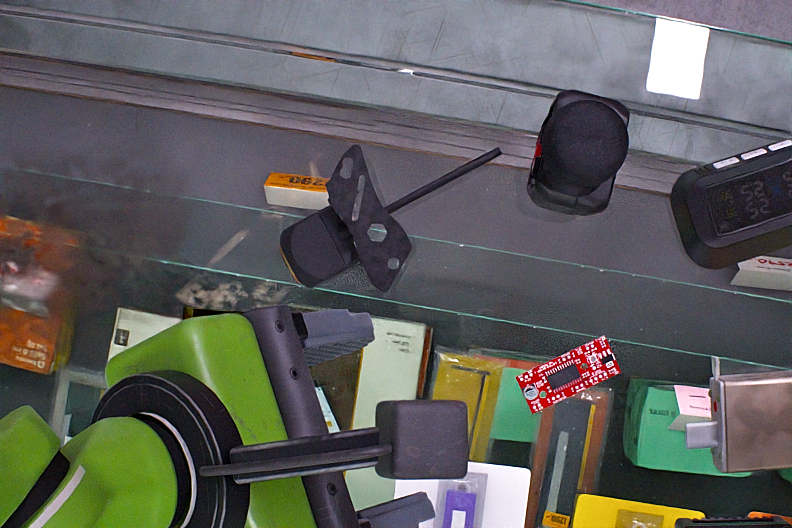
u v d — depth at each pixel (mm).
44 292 705
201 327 482
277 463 431
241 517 464
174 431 466
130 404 479
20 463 405
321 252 667
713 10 1633
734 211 667
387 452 419
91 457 434
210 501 459
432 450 423
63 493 411
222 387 479
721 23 1633
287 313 518
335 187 653
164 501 452
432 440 423
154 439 457
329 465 442
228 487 456
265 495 475
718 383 668
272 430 489
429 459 422
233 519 461
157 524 453
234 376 485
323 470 443
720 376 686
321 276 667
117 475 438
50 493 412
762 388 663
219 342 485
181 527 466
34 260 705
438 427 424
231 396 480
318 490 497
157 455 453
